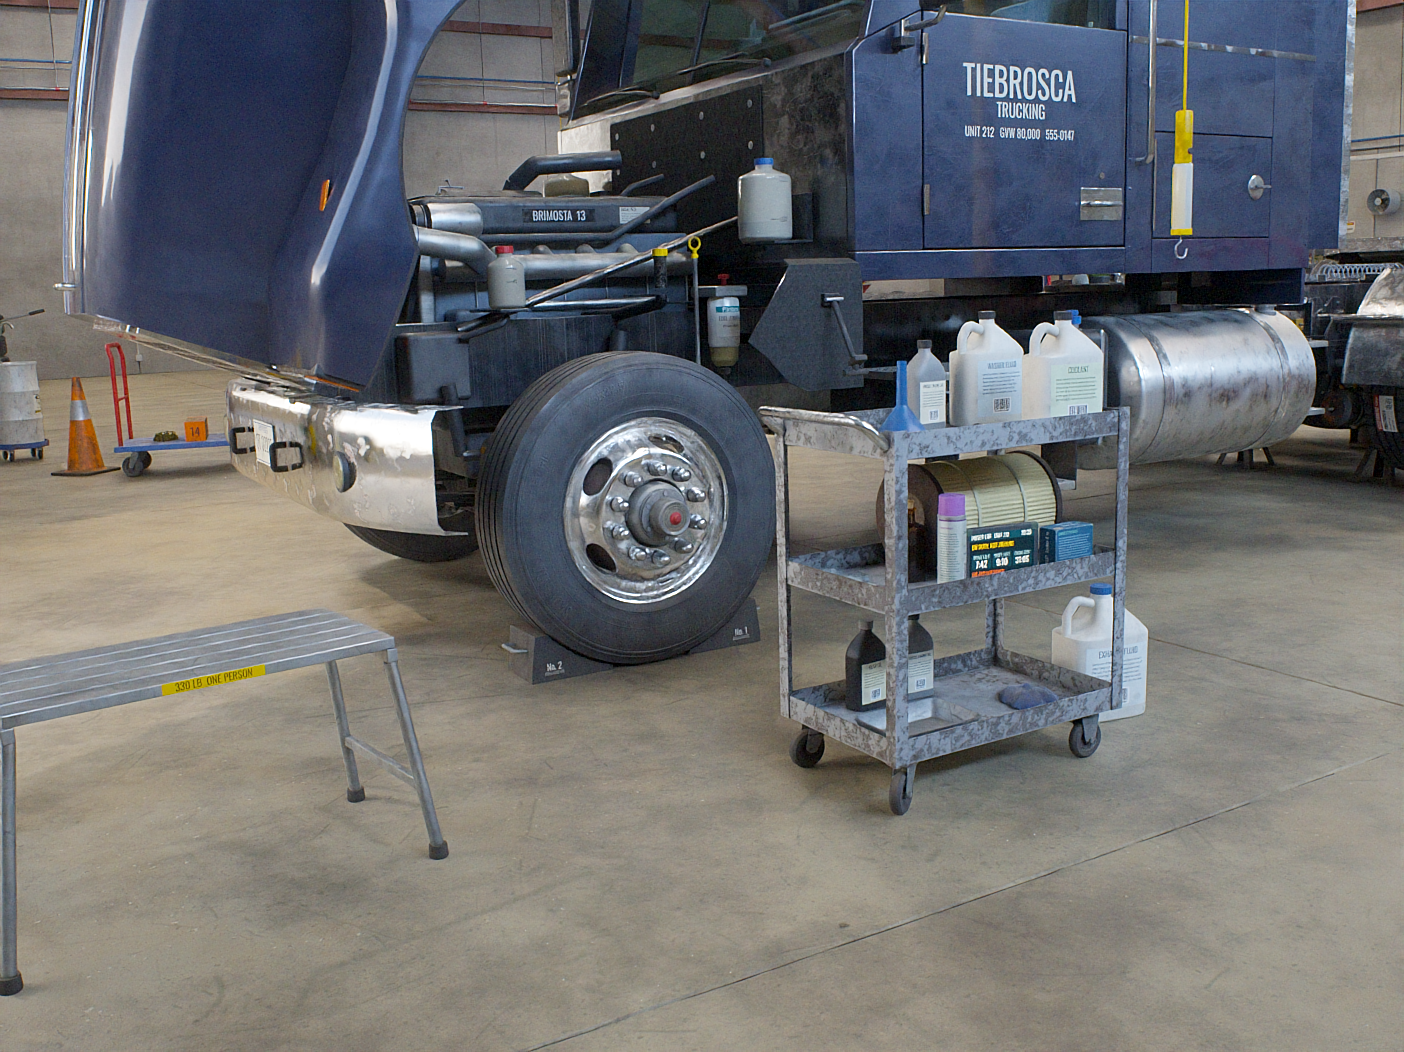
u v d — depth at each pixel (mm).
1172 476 7742
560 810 3076
